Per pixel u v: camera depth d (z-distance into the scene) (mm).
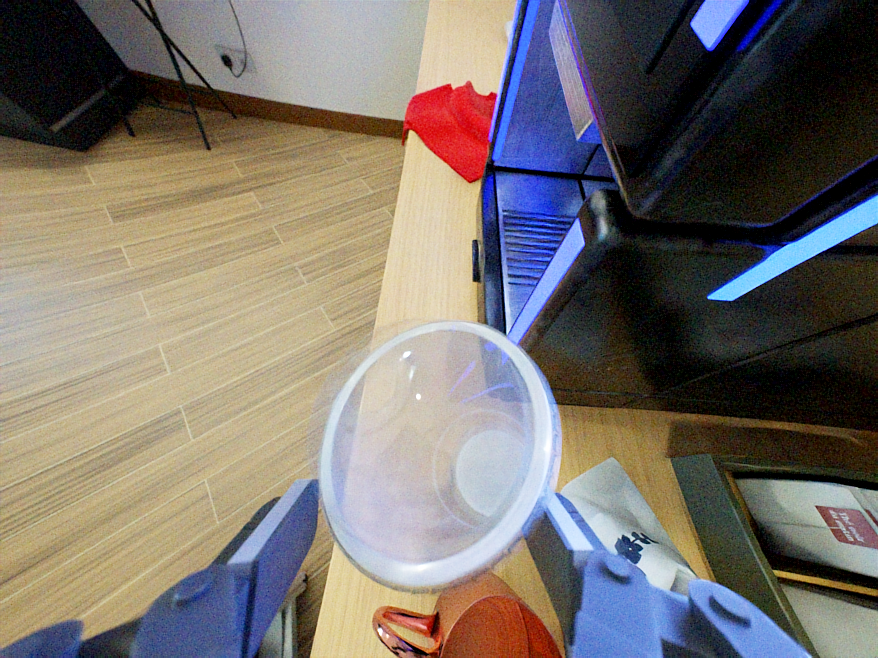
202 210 1677
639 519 321
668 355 234
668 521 328
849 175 112
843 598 290
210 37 1824
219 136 1993
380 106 2041
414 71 1876
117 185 1694
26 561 971
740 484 345
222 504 1046
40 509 1023
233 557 75
